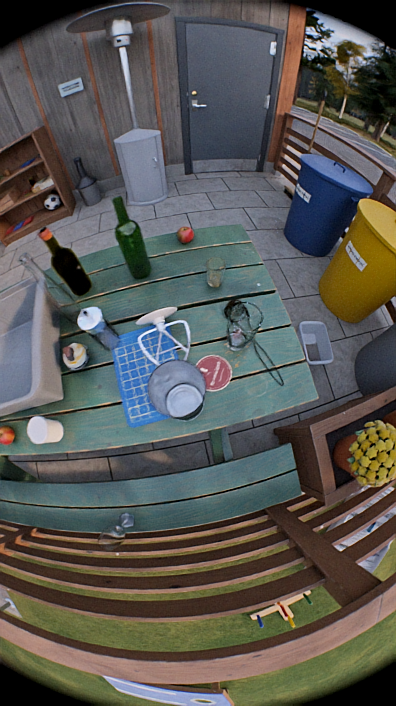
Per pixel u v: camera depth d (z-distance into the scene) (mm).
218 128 1629
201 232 770
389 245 733
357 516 546
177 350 608
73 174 1780
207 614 294
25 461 1146
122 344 614
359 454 536
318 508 763
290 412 1258
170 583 463
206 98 1223
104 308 661
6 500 697
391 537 326
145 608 327
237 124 1580
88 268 726
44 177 1610
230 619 731
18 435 521
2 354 613
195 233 769
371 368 1122
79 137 1349
